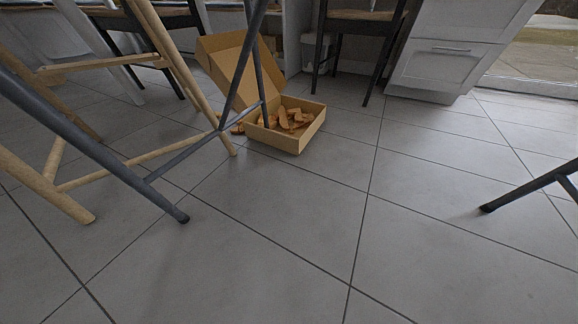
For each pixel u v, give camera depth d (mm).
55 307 356
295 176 626
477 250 443
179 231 474
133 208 526
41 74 562
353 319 345
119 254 432
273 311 353
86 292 374
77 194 562
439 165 673
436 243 455
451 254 435
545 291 381
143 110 993
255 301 365
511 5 688
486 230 482
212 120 578
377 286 386
